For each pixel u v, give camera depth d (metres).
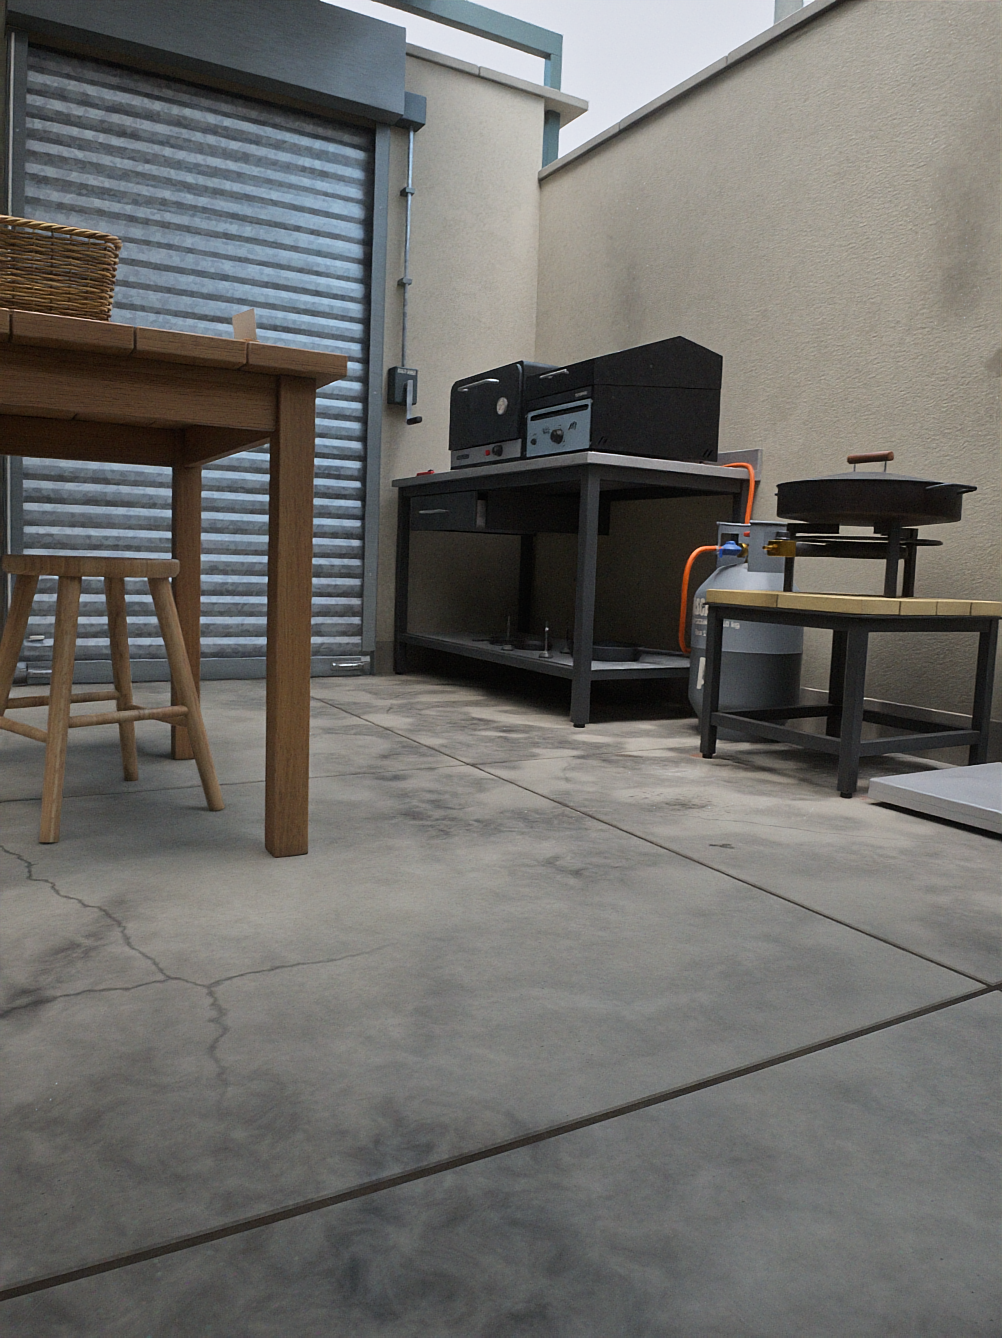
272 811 1.461
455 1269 0.616
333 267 3.596
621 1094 0.837
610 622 3.668
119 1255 0.616
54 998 0.970
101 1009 0.952
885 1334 0.569
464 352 3.943
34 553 3.157
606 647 2.955
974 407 2.331
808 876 1.466
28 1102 0.782
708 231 3.147
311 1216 0.662
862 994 1.053
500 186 3.943
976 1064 0.903
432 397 3.893
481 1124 0.783
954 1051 0.928
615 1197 0.696
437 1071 0.864
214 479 3.434
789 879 1.449
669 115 3.302
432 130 3.768
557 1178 0.716
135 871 1.372
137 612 3.334
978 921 1.291
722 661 2.586
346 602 3.717
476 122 3.858
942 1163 0.745
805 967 1.123
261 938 1.151
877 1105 0.828
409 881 1.380
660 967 1.111
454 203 3.849
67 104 3.094
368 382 3.700
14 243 1.212
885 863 1.545
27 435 1.914
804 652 2.829
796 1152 0.757
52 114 3.080
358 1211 0.670
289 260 3.510
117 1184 0.685
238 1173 0.706
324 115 3.548
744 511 2.968
